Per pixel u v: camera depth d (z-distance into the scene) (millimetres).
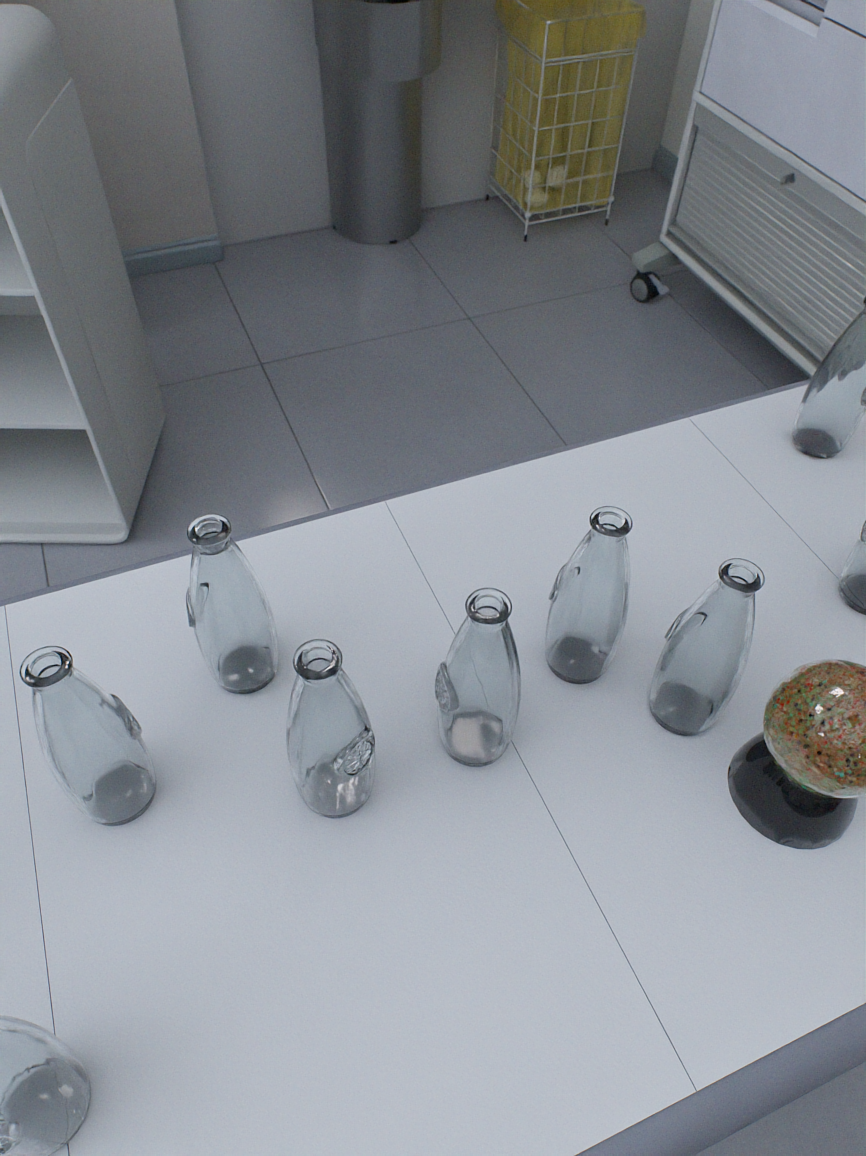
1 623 787
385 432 2042
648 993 594
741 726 734
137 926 616
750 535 881
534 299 2429
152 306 2364
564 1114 547
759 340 2323
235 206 2516
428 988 593
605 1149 537
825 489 928
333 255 2560
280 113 2379
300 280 2466
